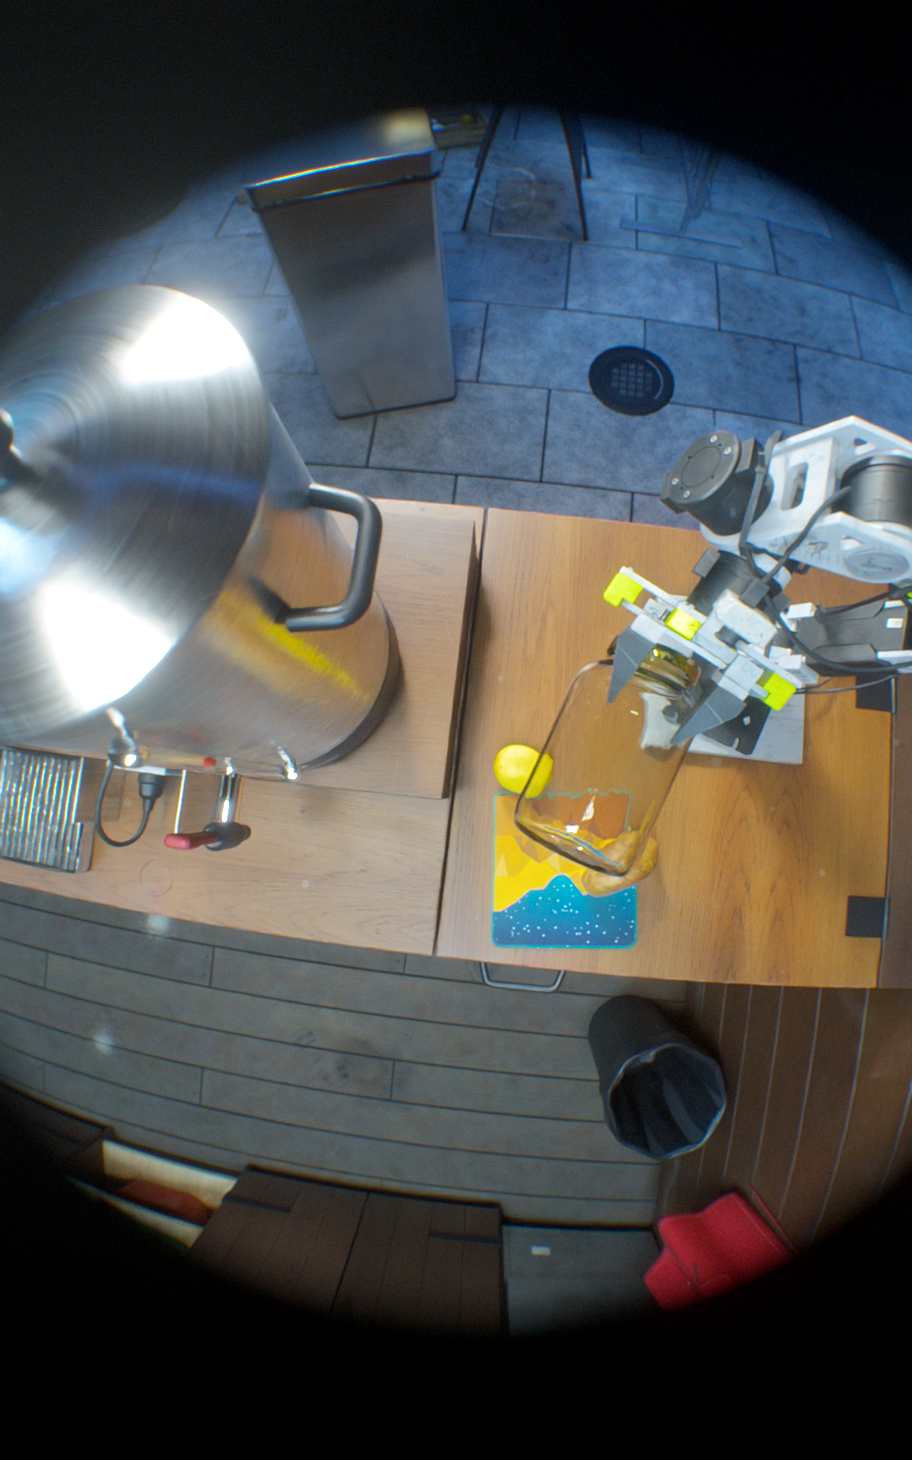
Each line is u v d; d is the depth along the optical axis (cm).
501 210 198.1
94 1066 154.2
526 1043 155.7
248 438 23.7
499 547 76.4
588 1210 148.0
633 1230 145.4
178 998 157.7
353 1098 153.5
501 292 191.4
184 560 22.7
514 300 190.8
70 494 22.1
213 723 31.9
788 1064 98.3
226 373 24.1
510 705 73.3
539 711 73.2
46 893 162.0
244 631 27.1
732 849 70.5
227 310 192.0
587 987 157.9
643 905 69.6
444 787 64.1
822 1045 89.2
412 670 63.8
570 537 76.6
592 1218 147.6
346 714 49.5
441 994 157.8
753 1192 98.6
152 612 22.4
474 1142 151.5
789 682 40.1
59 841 68.6
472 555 68.4
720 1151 117.1
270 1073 154.5
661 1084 141.2
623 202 199.1
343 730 52.2
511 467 180.7
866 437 30.6
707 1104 119.9
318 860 70.6
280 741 42.7
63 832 68.8
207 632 24.4
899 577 31.8
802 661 52.6
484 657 74.2
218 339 24.6
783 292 192.1
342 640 40.3
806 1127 87.8
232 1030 156.4
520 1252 130.1
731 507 34.0
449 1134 151.9
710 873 70.1
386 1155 150.9
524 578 75.8
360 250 121.4
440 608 64.8
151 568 22.4
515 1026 156.4
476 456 181.4
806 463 32.8
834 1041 86.1
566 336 188.3
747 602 34.5
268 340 189.4
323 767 62.3
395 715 63.1
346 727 52.2
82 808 63.9
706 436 34.8
